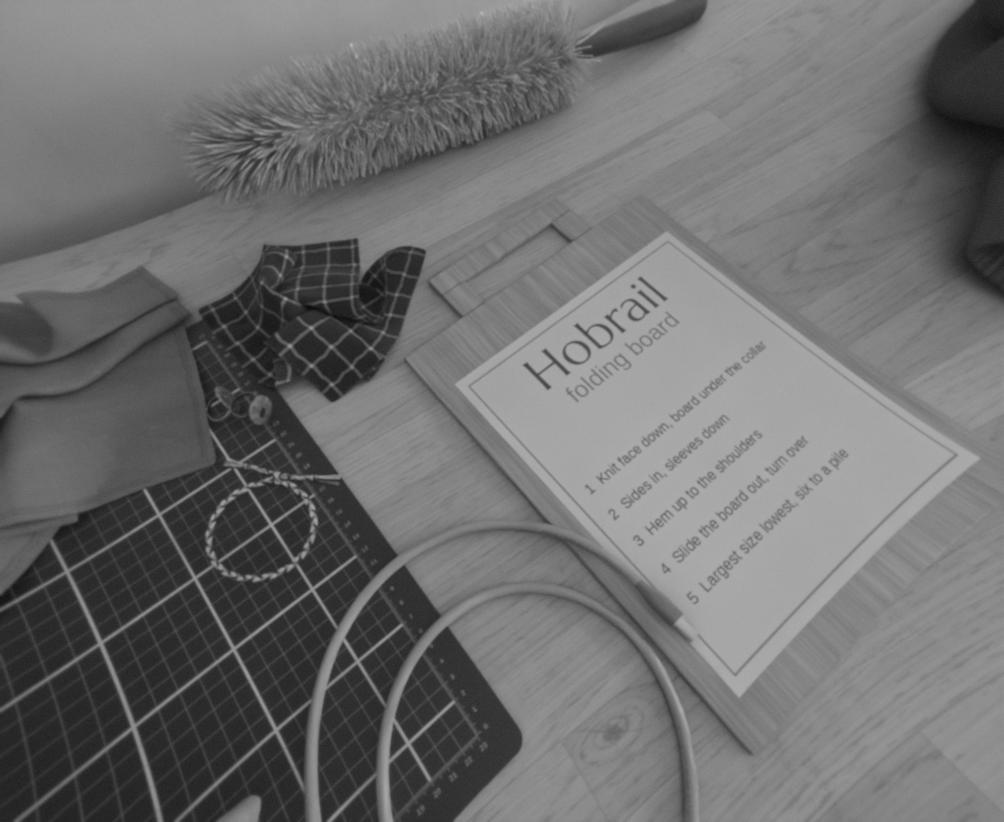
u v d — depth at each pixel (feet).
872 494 1.128
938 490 1.131
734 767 0.949
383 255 1.302
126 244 1.457
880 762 0.961
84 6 1.314
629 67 1.741
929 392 1.243
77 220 1.580
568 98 1.687
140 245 1.455
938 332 1.309
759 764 0.952
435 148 1.603
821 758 0.958
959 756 0.972
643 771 0.946
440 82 1.424
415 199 1.519
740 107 1.653
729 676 0.989
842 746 0.966
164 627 1.045
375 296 1.360
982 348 1.288
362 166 1.452
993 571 1.086
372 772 0.942
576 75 1.562
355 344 1.258
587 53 1.640
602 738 0.965
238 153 1.271
